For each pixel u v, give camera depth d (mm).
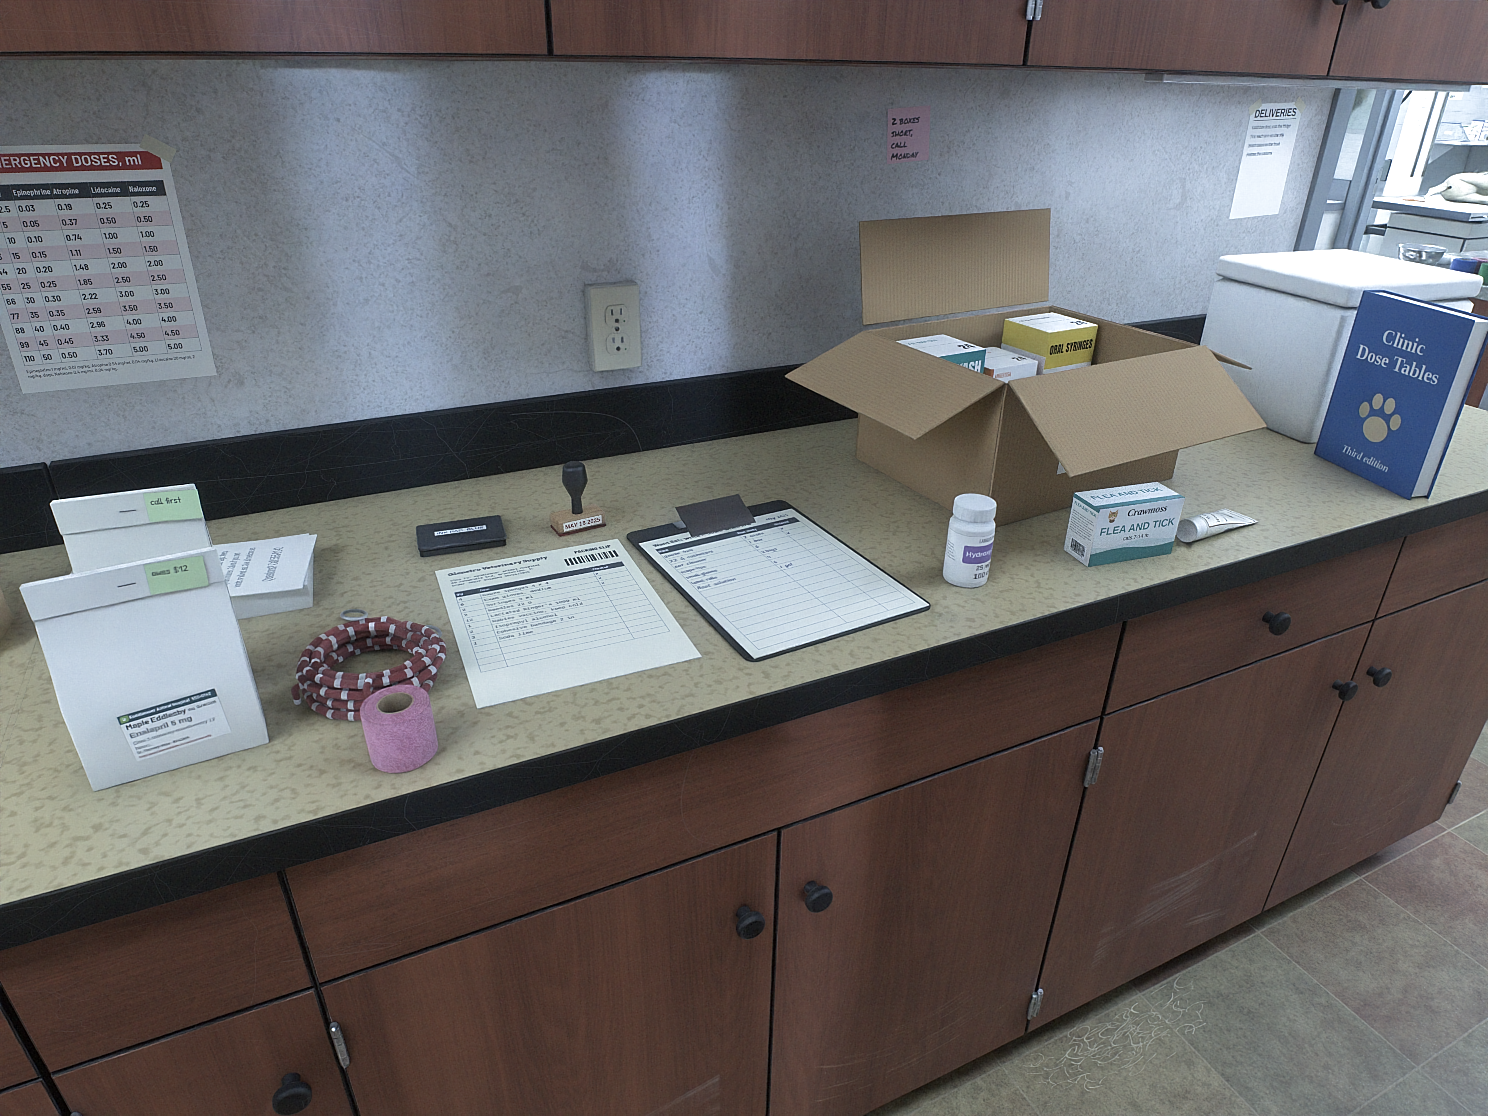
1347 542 1199
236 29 729
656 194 1263
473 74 1106
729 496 1193
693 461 1366
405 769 754
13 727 799
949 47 1002
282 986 776
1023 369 1318
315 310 1140
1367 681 1430
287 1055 809
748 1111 1173
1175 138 1615
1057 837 1217
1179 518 1097
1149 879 1386
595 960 929
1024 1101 1433
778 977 1077
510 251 1211
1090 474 1230
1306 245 1865
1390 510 1243
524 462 1322
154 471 1117
